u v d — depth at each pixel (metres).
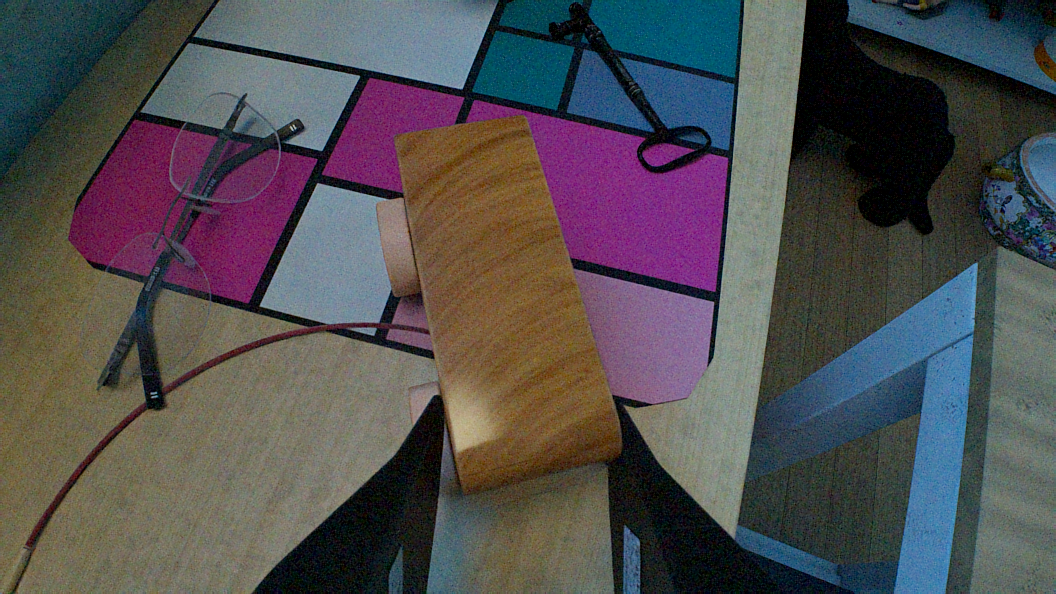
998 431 0.214
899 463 1.075
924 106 1.095
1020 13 1.521
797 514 1.025
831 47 1.084
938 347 0.274
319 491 0.201
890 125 1.119
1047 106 1.545
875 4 1.467
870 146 1.183
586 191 0.261
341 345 0.224
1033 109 1.533
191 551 0.189
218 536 0.192
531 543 0.198
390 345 0.224
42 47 0.265
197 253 0.235
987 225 1.318
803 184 1.347
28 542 0.182
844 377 0.363
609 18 0.311
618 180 0.264
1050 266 1.230
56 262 0.230
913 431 1.105
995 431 0.214
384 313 0.229
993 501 0.202
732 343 0.236
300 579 0.098
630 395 0.222
